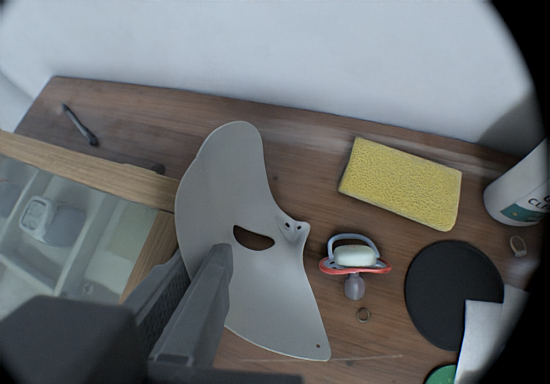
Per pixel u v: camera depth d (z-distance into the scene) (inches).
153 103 14.89
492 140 10.21
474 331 7.71
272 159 12.09
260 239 10.73
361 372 8.27
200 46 11.58
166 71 14.04
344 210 10.59
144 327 4.02
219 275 5.17
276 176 11.72
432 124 10.91
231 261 6.63
